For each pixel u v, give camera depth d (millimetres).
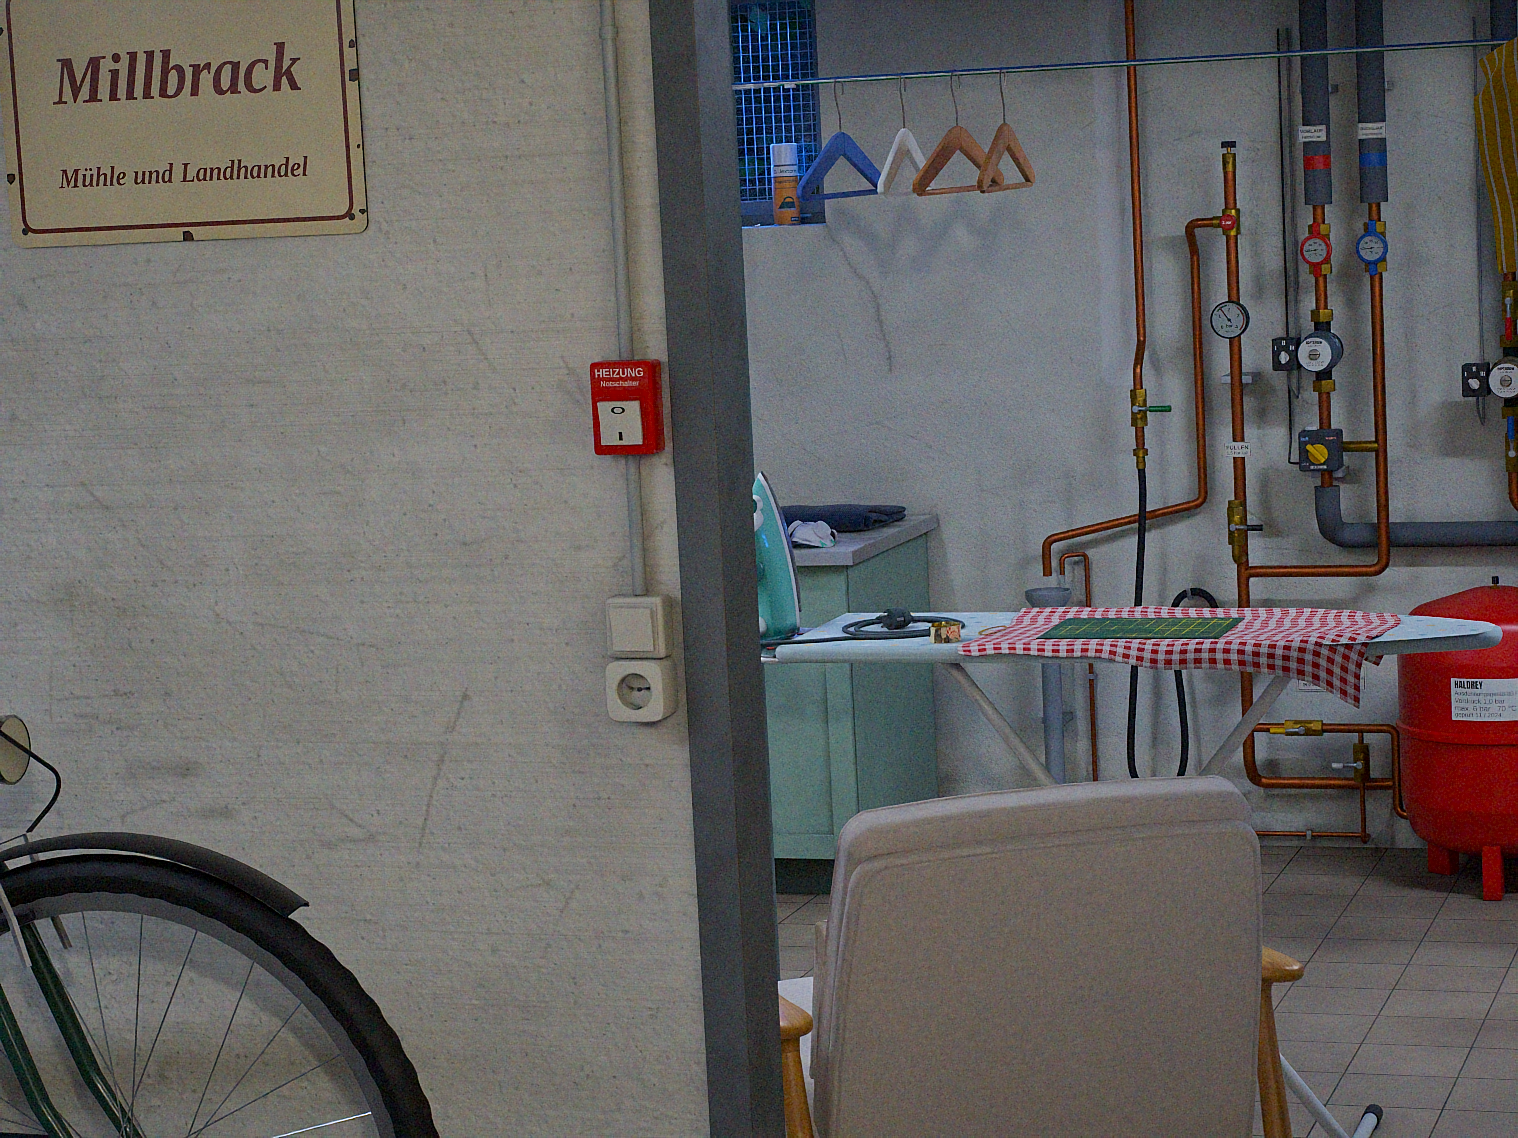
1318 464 7677
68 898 3433
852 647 5579
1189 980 4648
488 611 3715
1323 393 7743
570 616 3685
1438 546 7765
